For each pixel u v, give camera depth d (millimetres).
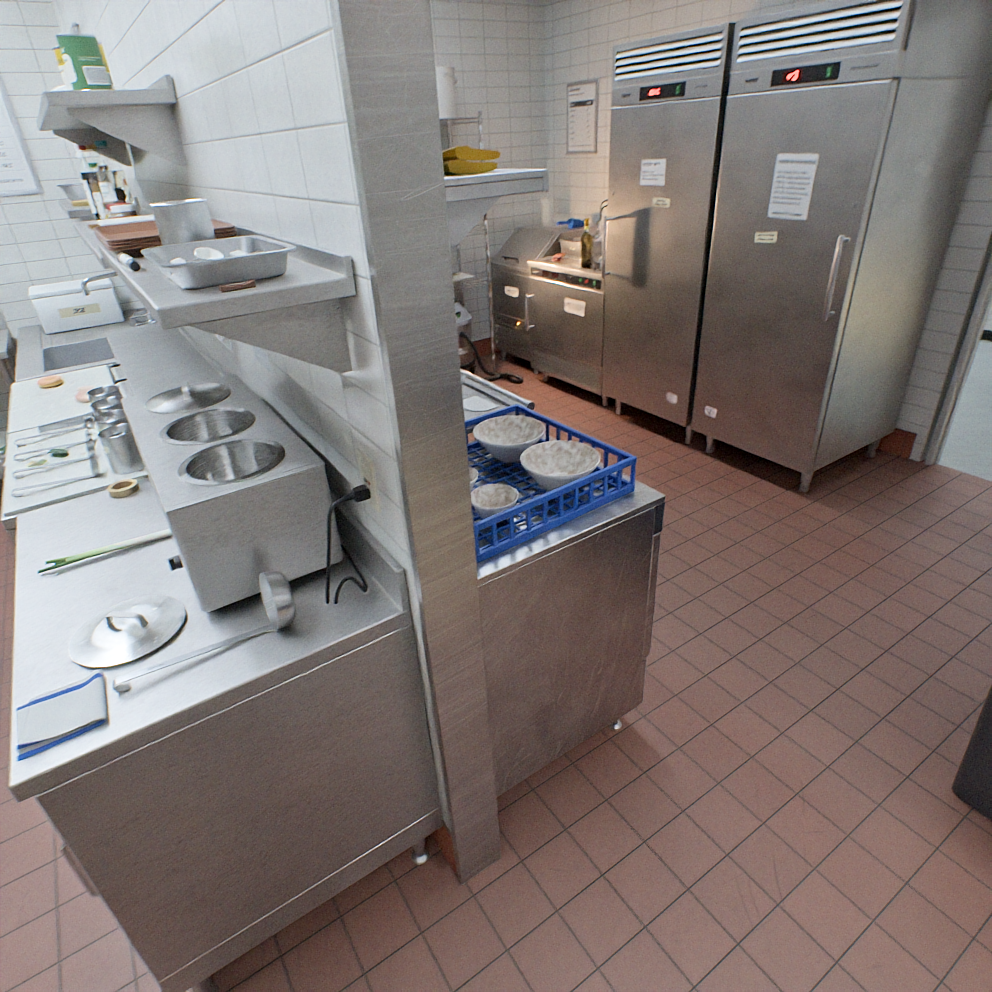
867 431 3247
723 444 3745
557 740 1771
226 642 1182
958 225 2949
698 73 2880
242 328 968
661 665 2234
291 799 1275
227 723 1117
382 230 849
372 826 1450
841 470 3393
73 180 3539
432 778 1505
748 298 3023
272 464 1258
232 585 1248
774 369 3025
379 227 845
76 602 1330
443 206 884
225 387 1682
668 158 3152
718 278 3127
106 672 1143
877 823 1694
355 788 1368
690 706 2070
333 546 1345
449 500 1096
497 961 1459
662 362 3614
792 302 2843
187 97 1482
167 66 1552
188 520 1149
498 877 1625
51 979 1477
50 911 1611
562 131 4888
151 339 2669
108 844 1077
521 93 4802
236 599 1265
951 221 2892
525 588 1441
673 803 1776
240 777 1180
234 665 1141
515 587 1420
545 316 4476
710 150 2946
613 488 1626
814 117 2521
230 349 2036
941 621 2350
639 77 3259
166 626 1229
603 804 1785
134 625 1229
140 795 1075
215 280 929
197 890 1229
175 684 1108
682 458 3616
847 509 3054
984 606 2408
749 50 2657
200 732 1093
